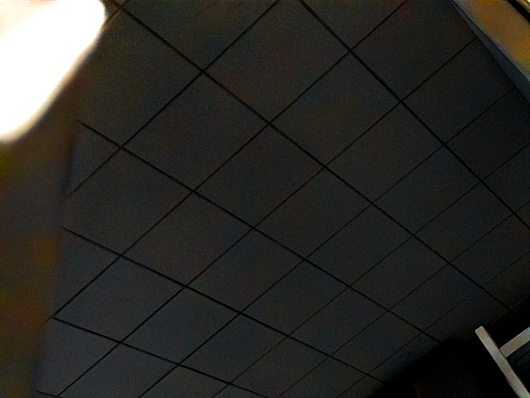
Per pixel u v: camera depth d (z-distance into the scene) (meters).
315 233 1.949
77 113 0.067
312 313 2.170
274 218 1.859
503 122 1.926
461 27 1.675
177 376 2.135
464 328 2.519
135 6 1.372
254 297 2.031
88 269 1.749
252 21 1.477
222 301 1.994
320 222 1.929
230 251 1.880
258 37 1.505
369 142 1.805
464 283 2.345
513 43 1.366
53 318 1.816
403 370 2.558
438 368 2.497
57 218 0.070
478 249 2.253
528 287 2.490
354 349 2.370
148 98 1.507
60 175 0.065
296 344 2.241
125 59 1.433
